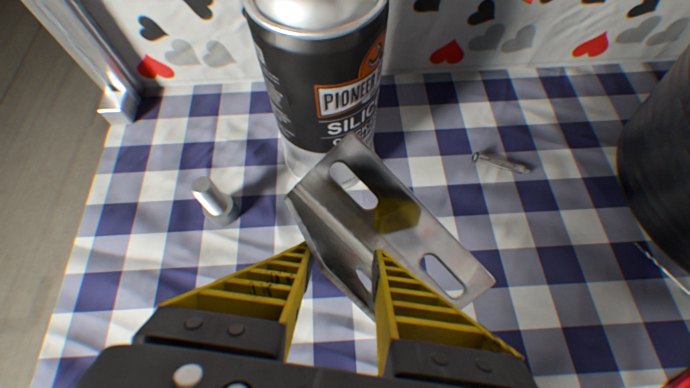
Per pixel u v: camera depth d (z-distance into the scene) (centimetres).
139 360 7.6
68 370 29.3
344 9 19.4
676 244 30.4
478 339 11.0
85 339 30.3
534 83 43.0
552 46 41.3
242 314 11.2
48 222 126.2
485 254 33.3
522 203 35.7
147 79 42.5
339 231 18.8
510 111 41.1
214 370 7.6
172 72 41.7
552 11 37.0
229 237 34.4
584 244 33.6
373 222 19.0
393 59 41.7
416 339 11.1
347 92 23.8
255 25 20.9
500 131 39.8
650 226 32.2
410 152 38.7
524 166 37.7
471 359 9.6
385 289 12.9
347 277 14.9
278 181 37.2
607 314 30.7
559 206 35.5
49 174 135.4
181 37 37.3
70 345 30.1
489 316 30.7
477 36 39.4
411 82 43.4
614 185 36.5
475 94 42.4
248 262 33.3
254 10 20.2
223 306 11.2
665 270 32.1
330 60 20.8
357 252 18.6
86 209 36.0
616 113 40.8
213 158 38.7
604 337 29.8
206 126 40.7
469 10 36.3
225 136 40.0
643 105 34.3
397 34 38.5
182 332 9.2
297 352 29.6
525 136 39.4
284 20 19.7
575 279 32.1
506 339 29.9
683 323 30.3
